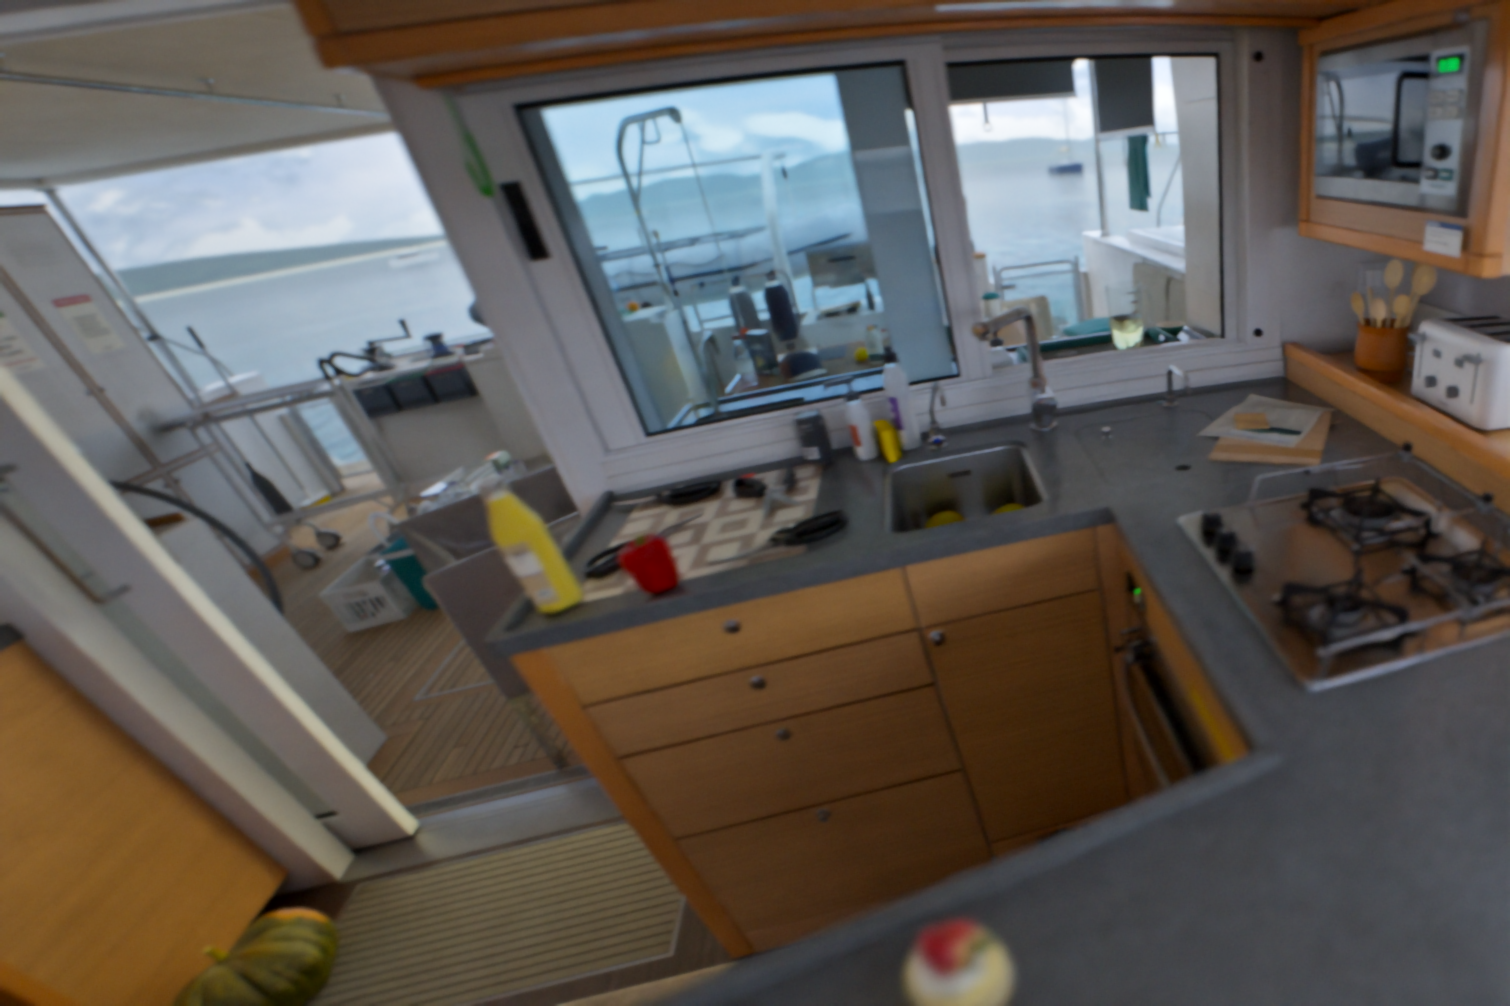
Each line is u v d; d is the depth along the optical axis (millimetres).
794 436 1561
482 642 1799
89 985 1172
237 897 1507
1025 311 1445
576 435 1397
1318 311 1821
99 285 2753
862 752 1368
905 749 1398
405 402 3959
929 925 617
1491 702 824
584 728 1143
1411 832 681
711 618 1123
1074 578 1316
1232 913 620
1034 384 1551
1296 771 753
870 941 604
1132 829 698
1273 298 1754
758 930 1540
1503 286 1580
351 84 2423
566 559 1245
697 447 1498
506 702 2375
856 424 1488
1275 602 994
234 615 1759
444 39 798
